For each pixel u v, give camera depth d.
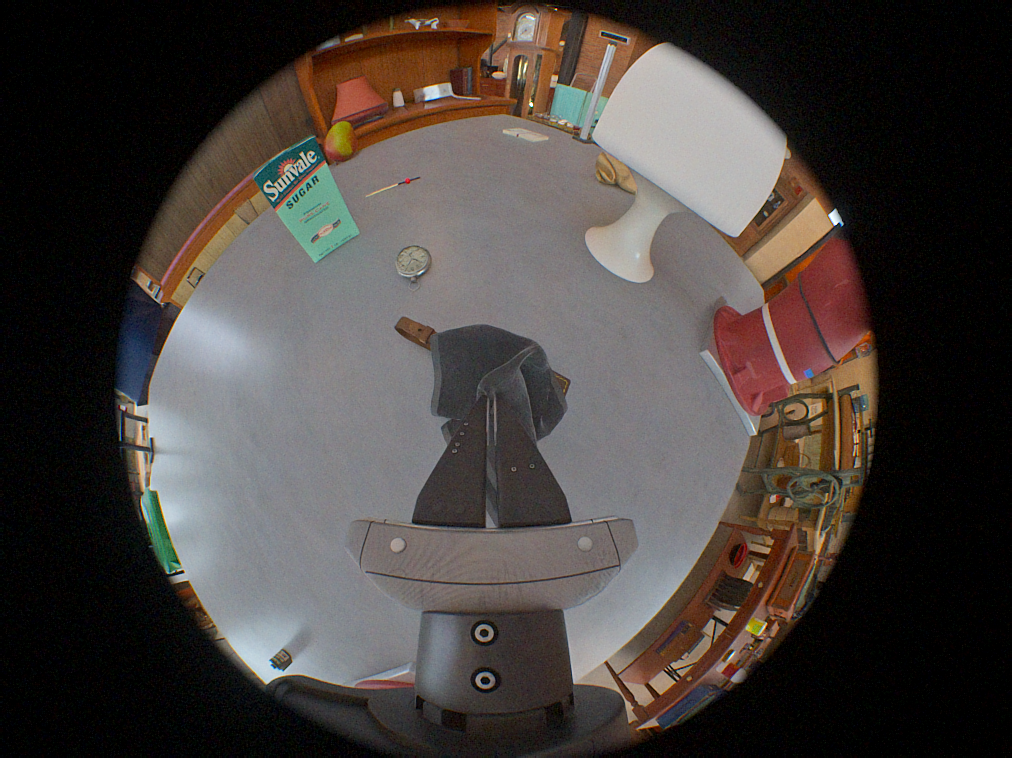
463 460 0.108
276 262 0.248
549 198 0.310
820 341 0.075
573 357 0.229
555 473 0.198
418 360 0.217
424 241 0.261
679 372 0.237
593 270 0.266
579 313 0.245
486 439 0.126
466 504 0.085
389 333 0.223
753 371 0.192
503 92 1.505
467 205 0.289
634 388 0.226
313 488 0.175
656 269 0.284
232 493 0.152
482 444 0.120
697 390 0.233
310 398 0.198
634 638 0.728
